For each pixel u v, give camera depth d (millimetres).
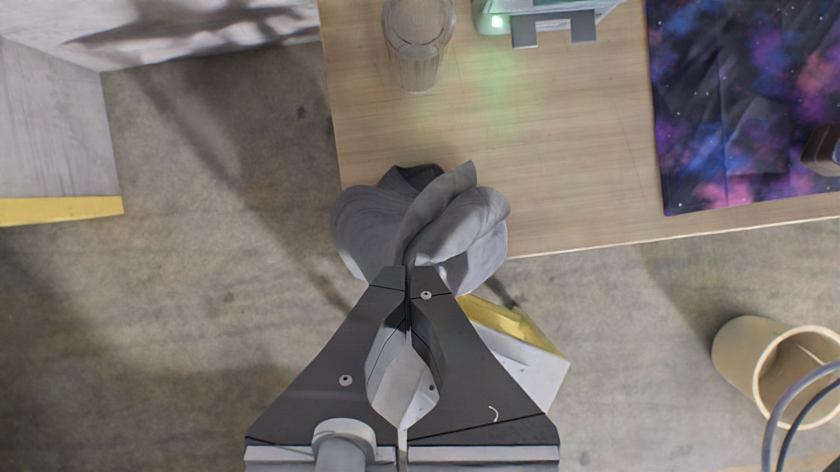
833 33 507
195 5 1041
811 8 504
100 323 1472
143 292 1462
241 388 1499
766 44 508
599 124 517
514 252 532
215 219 1440
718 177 523
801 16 505
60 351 1480
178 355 1485
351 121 514
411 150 518
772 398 1391
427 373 994
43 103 1154
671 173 522
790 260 1474
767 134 519
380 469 125
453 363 151
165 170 1422
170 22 1113
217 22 1152
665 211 527
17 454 1517
